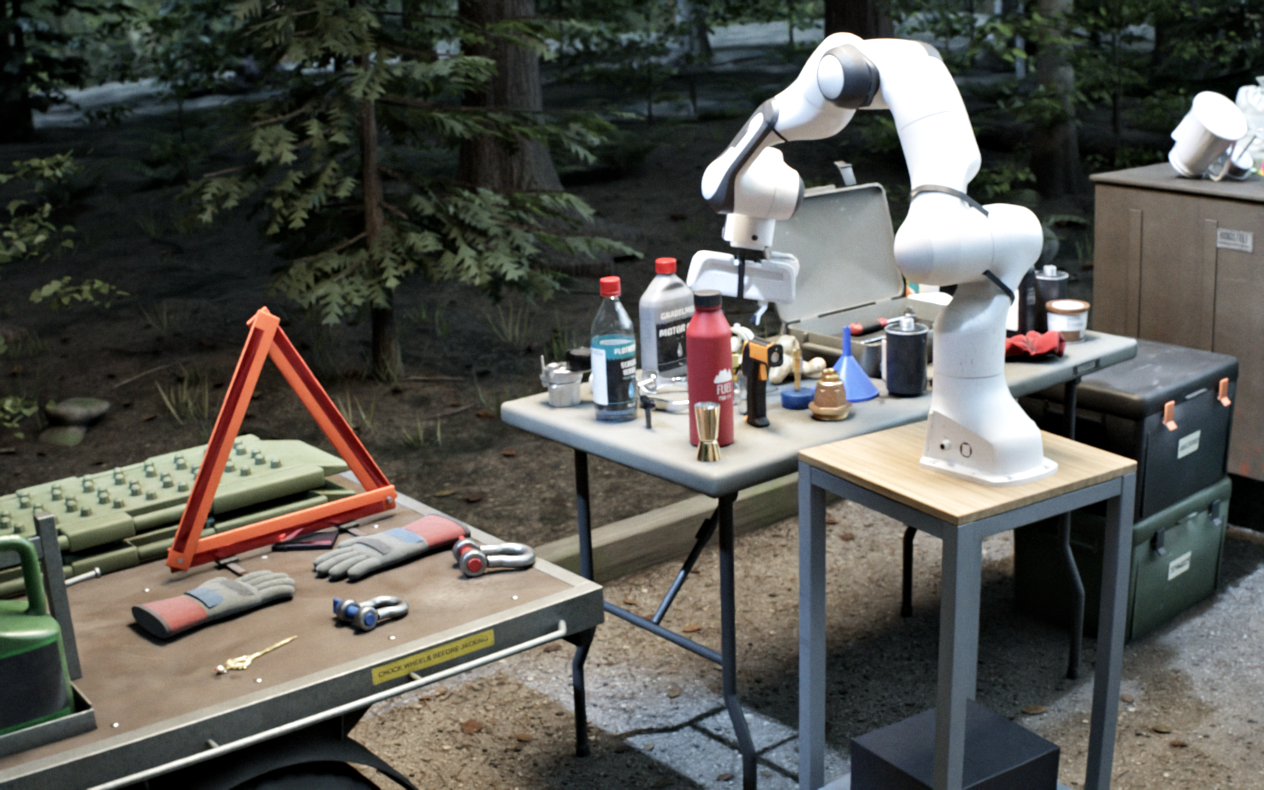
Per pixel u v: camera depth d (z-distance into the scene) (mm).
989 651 3365
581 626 2243
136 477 2589
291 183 5085
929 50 2349
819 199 3088
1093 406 3263
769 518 4222
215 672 2008
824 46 2414
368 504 2555
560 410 2718
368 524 2562
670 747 3024
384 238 5340
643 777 2910
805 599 2447
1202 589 3532
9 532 2330
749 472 2376
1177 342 3898
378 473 2566
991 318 2219
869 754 2460
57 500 2478
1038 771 2403
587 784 2893
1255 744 2837
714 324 2413
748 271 2782
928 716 2560
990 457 2202
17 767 1741
